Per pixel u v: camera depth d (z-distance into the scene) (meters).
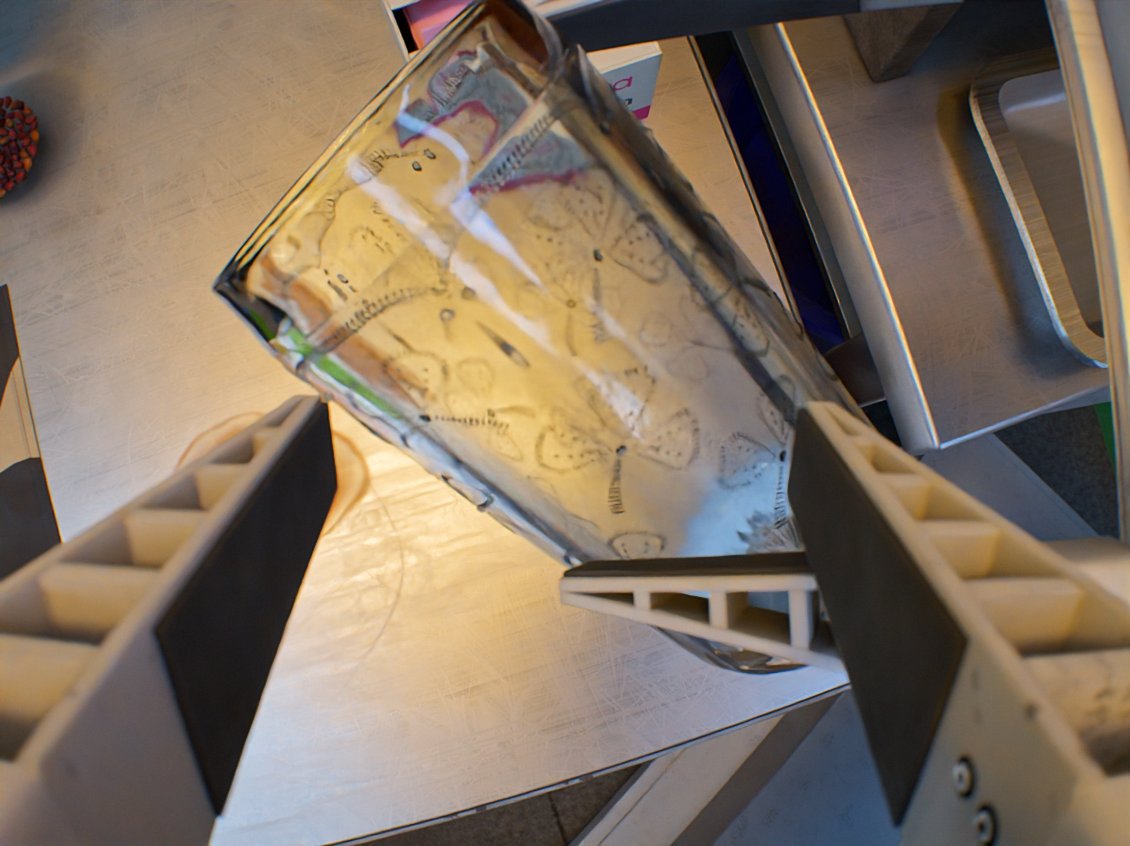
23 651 0.058
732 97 0.794
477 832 1.123
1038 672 0.058
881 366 0.407
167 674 0.066
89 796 0.052
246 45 0.449
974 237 0.384
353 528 0.427
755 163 0.919
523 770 0.417
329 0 0.452
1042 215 0.359
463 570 0.426
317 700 0.418
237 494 0.085
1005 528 0.080
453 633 0.423
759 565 0.122
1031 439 1.184
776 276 0.441
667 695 0.422
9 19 0.450
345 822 0.413
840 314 0.564
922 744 0.070
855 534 0.091
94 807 0.052
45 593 0.069
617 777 1.134
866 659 0.085
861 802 0.892
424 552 0.426
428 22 0.399
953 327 0.379
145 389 0.431
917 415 0.383
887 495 0.087
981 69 0.366
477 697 0.420
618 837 0.982
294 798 0.413
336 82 0.448
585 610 0.425
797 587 0.116
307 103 0.446
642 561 0.139
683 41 0.453
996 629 0.063
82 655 0.058
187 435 0.429
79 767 0.051
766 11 0.136
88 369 0.432
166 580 0.068
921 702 0.071
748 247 0.443
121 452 0.428
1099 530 1.174
